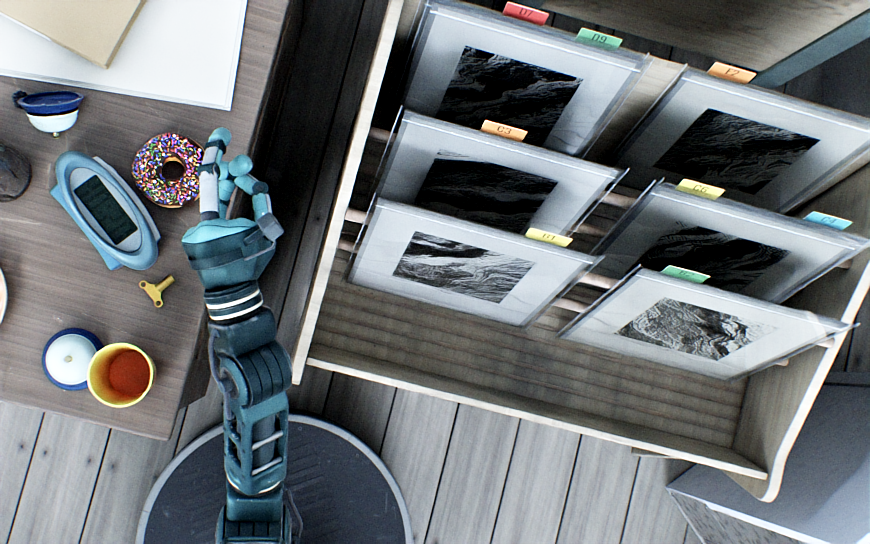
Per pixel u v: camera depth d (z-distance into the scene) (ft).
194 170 5.185
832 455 7.009
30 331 5.202
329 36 8.469
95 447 8.049
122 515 8.039
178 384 5.265
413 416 8.340
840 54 8.628
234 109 5.389
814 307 6.137
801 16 7.145
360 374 5.933
